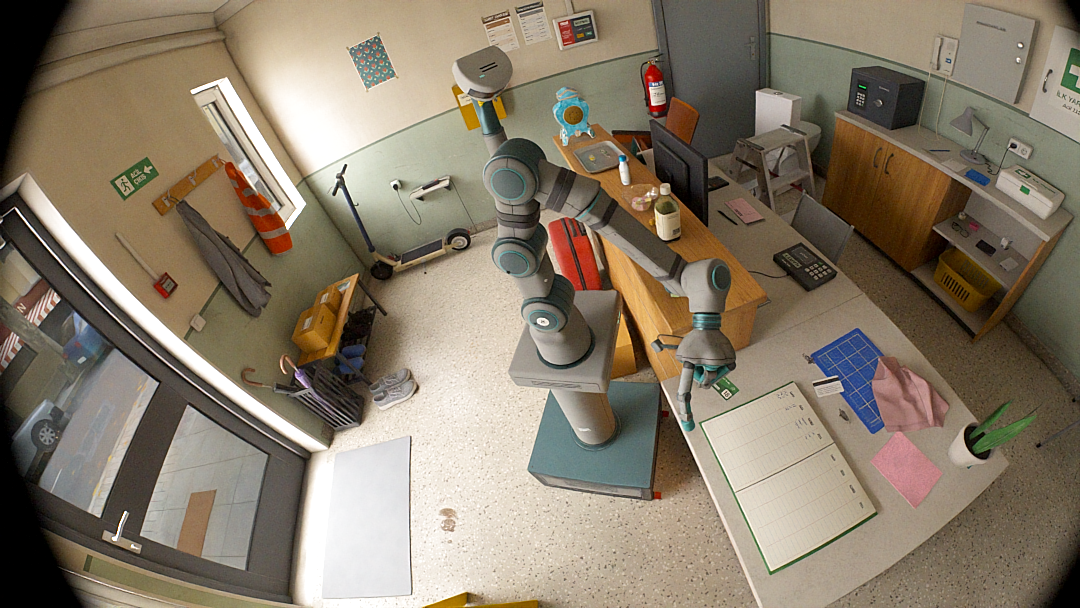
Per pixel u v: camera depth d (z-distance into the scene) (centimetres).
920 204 151.6
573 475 131.1
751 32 254.6
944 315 154.1
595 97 276.4
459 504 159.5
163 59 116.4
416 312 274.6
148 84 107.9
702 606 105.8
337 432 206.7
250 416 160.4
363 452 191.2
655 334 145.4
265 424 169.4
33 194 53.5
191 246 135.7
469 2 207.8
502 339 232.5
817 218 133.7
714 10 238.7
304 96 217.0
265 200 186.1
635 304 169.2
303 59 199.5
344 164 247.1
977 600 63.4
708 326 66.9
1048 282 101.2
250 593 107.5
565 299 85.0
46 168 56.5
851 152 191.6
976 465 55.2
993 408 109.8
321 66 207.4
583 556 131.5
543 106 273.0
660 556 124.4
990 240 128.5
